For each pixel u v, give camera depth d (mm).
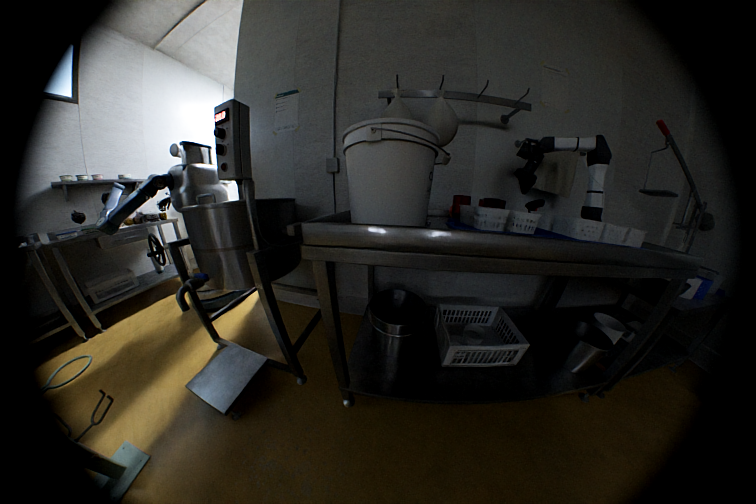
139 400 339
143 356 538
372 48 650
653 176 515
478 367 613
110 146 658
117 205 514
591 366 425
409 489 307
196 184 843
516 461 327
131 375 412
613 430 272
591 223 275
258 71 748
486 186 839
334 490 299
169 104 1072
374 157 310
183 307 412
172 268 1327
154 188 686
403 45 624
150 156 1065
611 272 233
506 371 568
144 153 994
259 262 460
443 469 357
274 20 596
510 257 270
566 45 425
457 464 366
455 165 831
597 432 299
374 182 331
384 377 599
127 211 562
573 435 333
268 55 701
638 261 207
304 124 861
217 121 275
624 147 536
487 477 305
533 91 592
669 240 556
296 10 566
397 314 887
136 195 588
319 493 284
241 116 297
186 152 759
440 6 493
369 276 1033
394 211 350
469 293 1083
